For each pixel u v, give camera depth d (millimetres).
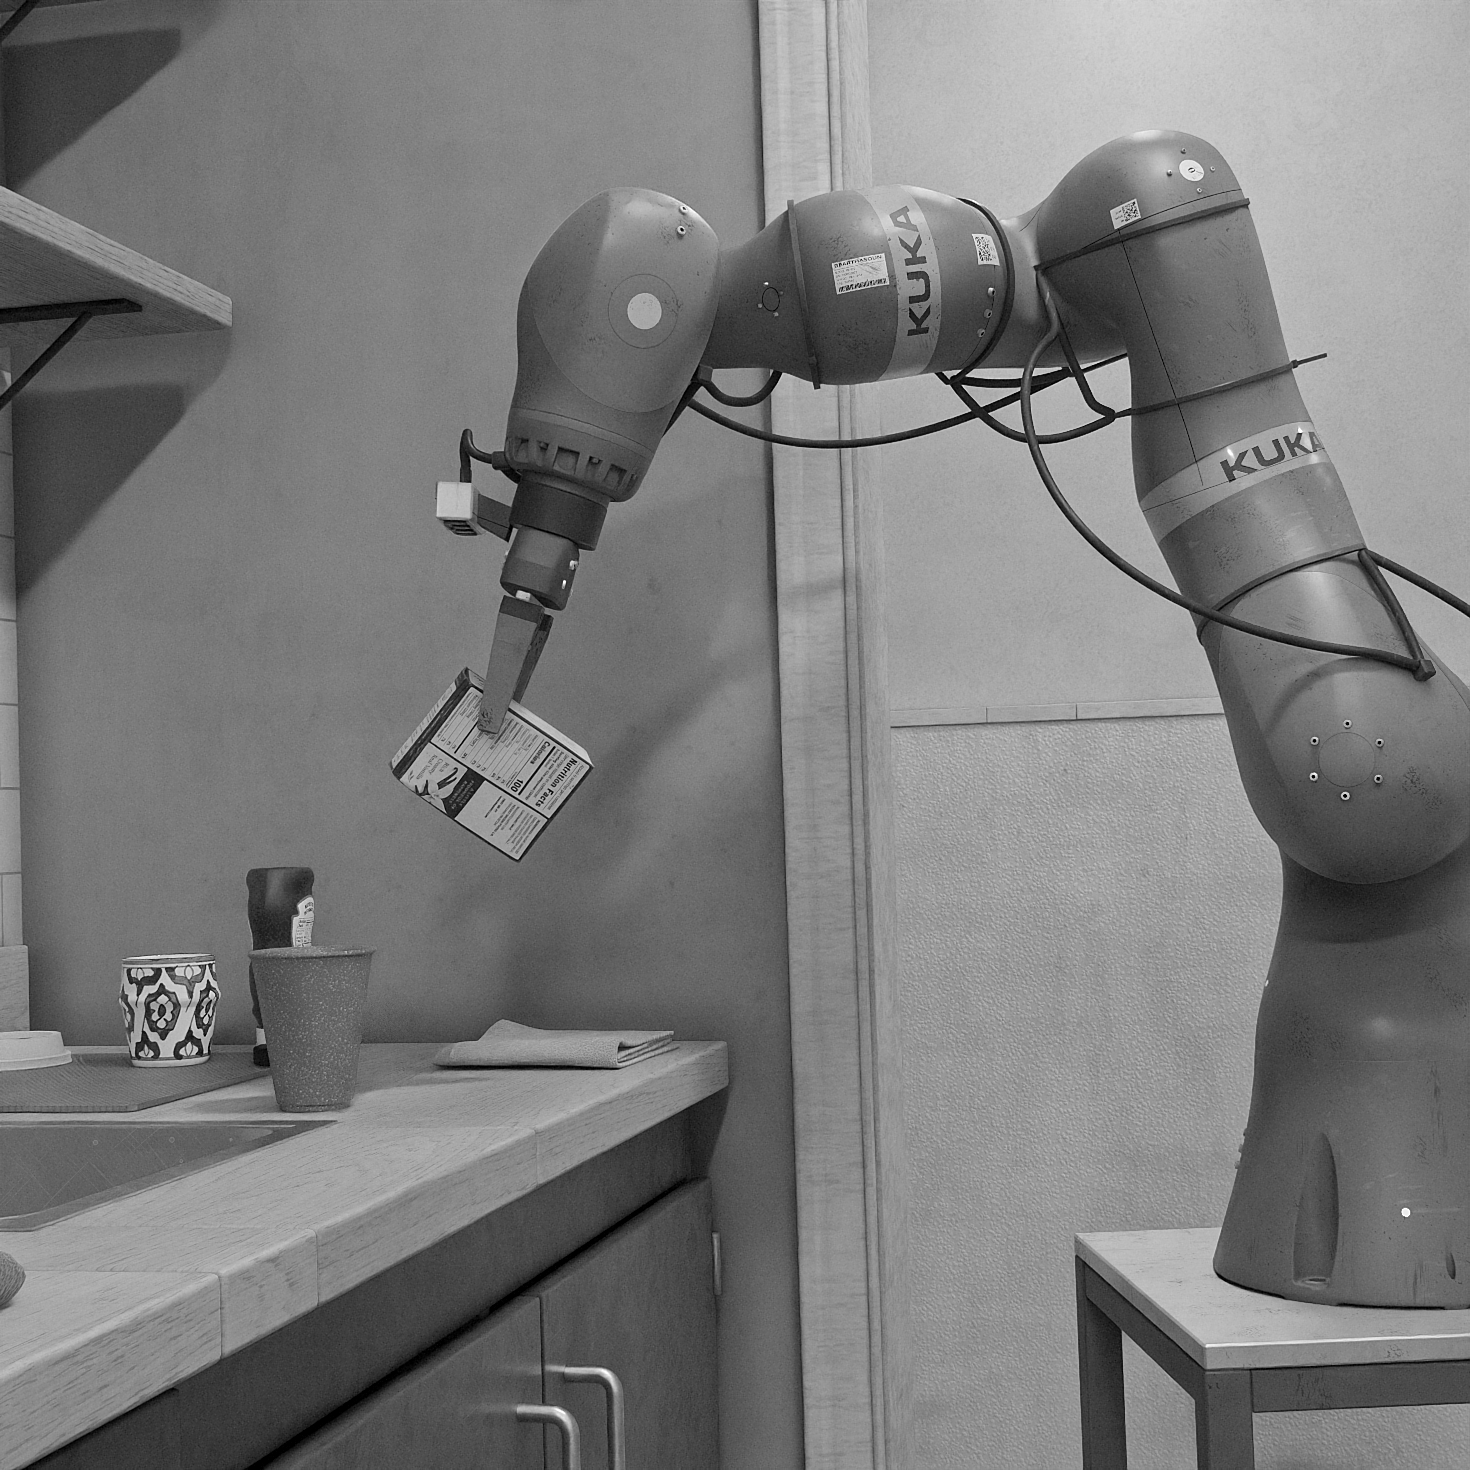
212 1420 999
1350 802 1460
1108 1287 1631
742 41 1872
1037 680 2976
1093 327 1634
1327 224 2905
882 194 1548
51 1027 1996
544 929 1891
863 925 1820
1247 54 2935
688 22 1884
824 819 1827
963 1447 2971
